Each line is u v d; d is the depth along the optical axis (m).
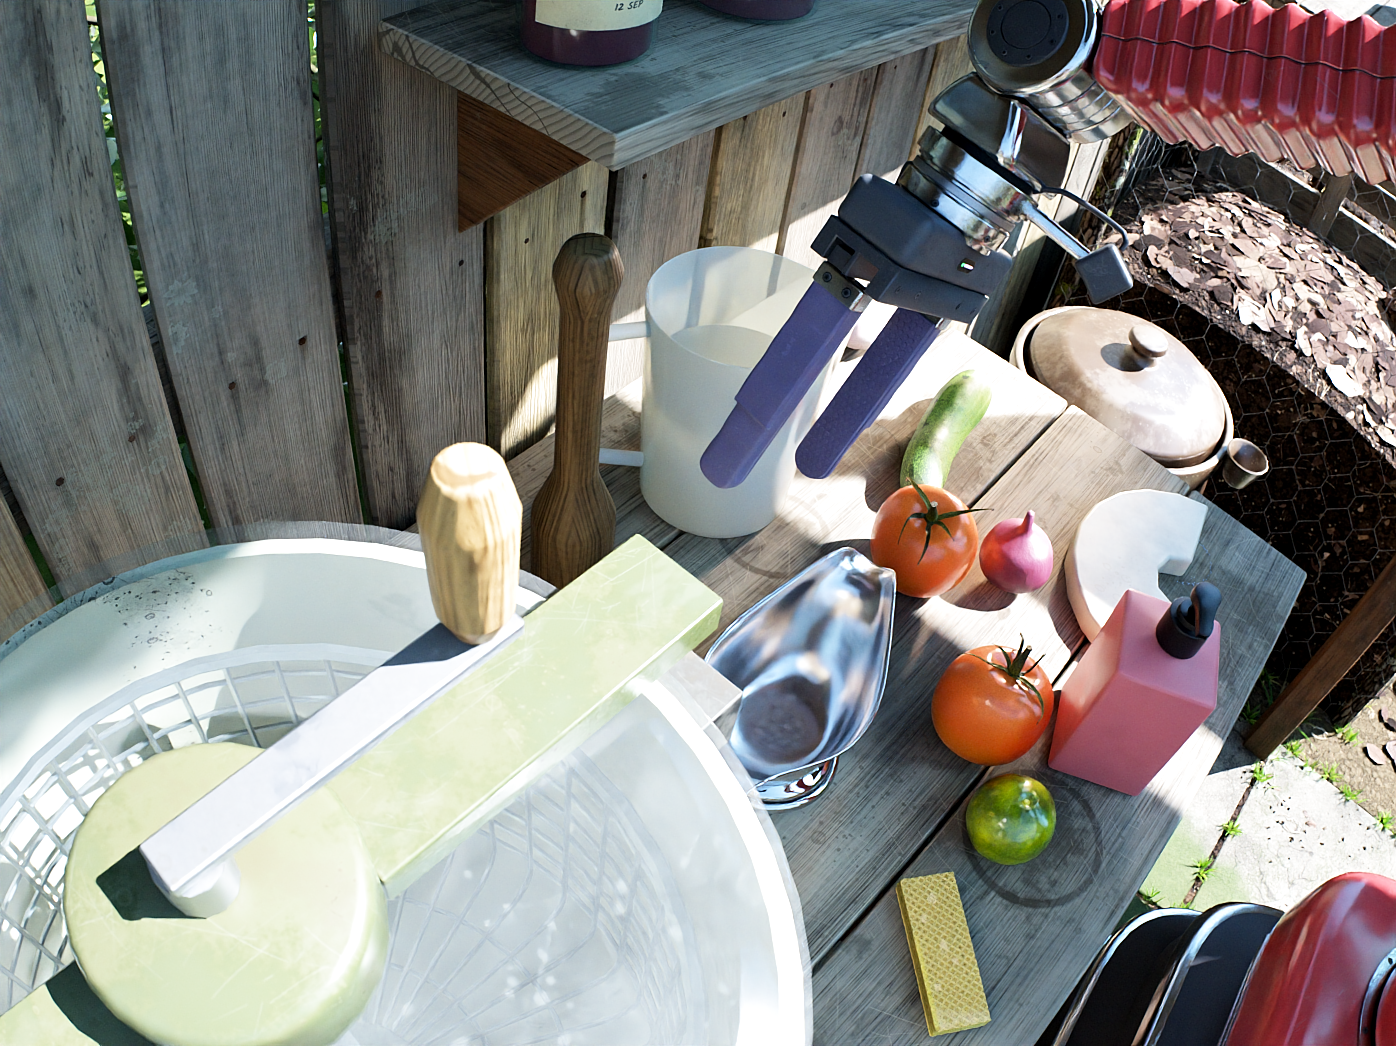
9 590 0.576
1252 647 0.841
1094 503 0.930
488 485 0.257
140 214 0.515
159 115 0.486
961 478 0.929
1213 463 1.175
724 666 0.693
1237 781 1.680
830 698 0.719
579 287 0.591
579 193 0.807
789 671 0.731
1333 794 1.673
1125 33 0.436
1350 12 1.845
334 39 0.546
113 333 0.544
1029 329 1.294
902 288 0.503
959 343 1.056
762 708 0.717
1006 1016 0.618
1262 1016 0.610
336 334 0.721
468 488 0.256
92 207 0.485
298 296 0.648
